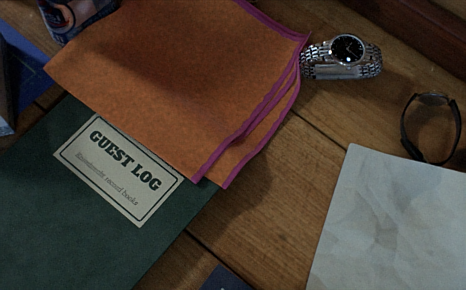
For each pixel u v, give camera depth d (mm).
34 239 414
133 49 499
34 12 525
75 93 461
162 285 422
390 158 467
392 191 457
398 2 483
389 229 443
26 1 530
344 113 487
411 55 514
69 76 465
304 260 432
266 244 437
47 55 505
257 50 507
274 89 490
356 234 441
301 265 431
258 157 468
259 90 489
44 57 501
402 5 482
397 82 502
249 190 455
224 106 482
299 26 525
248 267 429
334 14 532
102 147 446
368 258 433
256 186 457
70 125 454
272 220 445
